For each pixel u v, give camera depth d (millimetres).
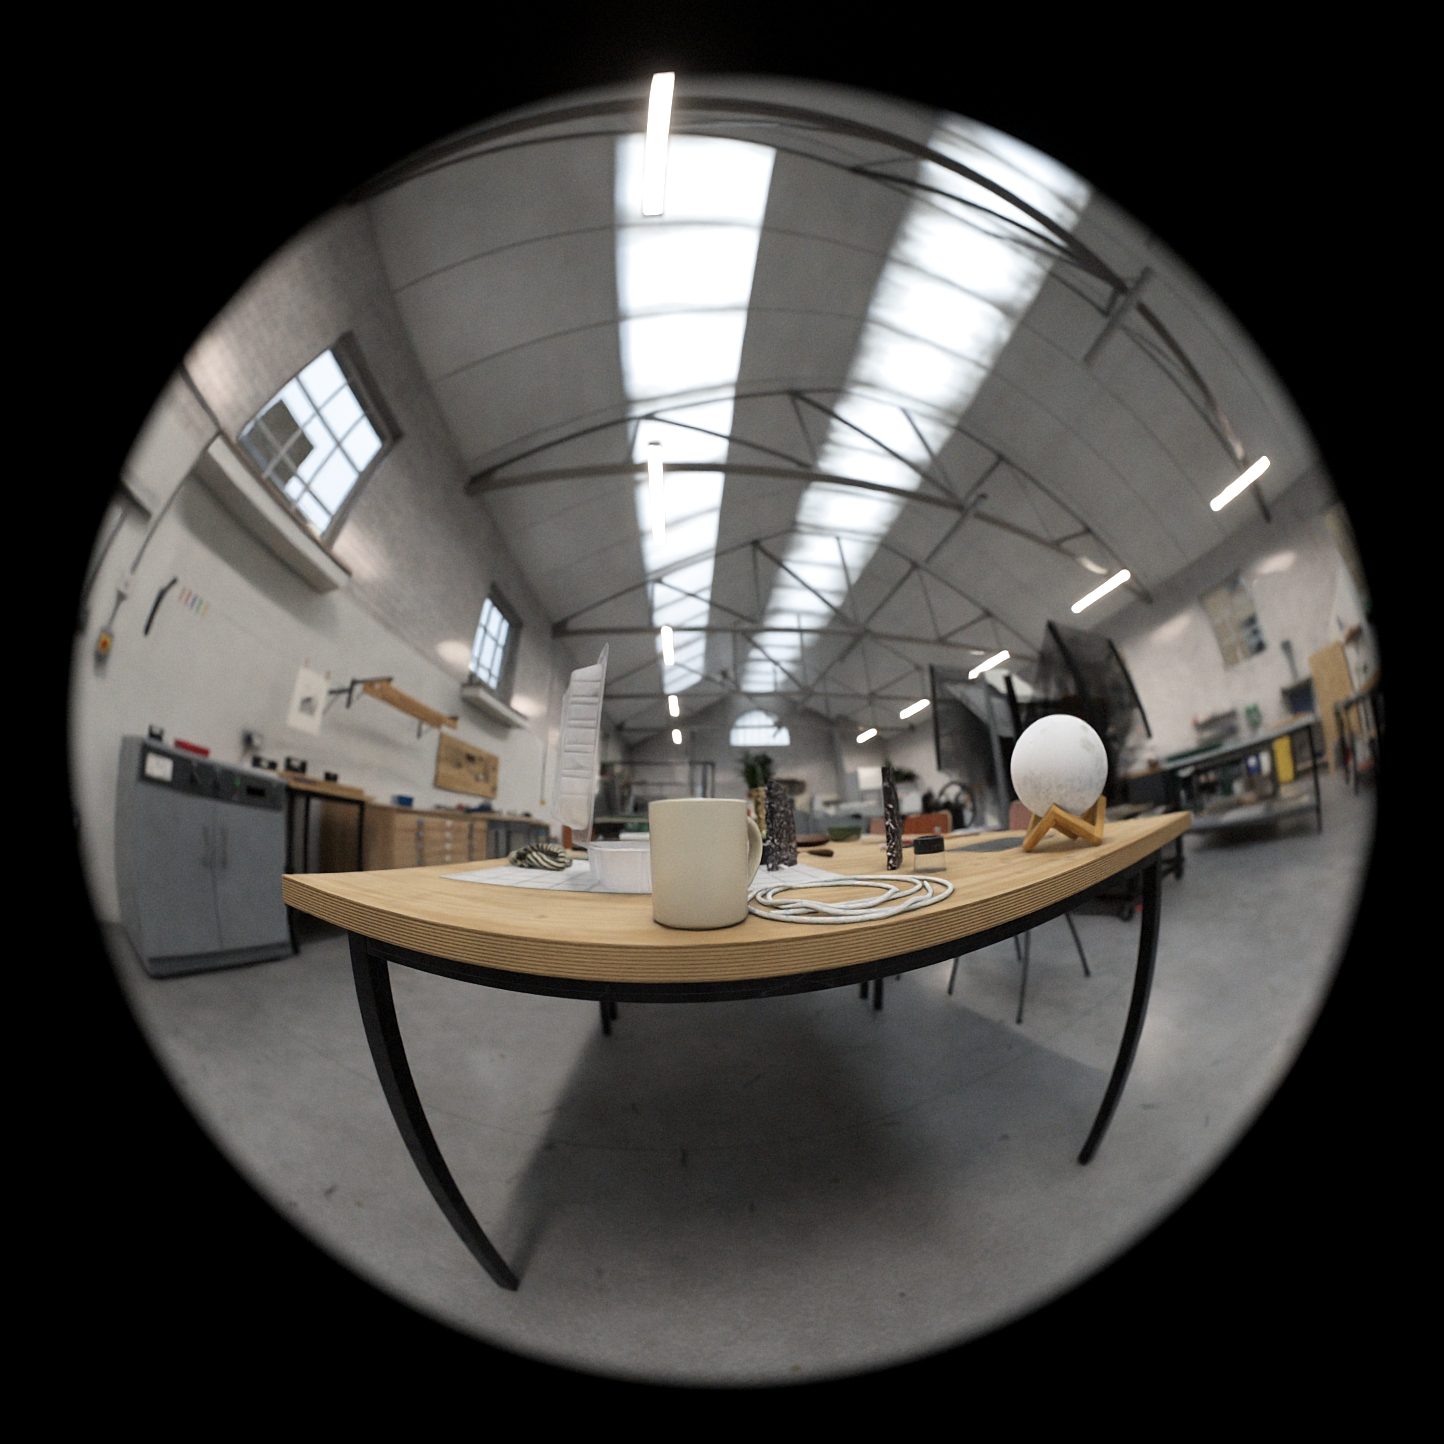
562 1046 941
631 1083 786
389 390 1514
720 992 247
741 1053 980
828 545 8818
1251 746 976
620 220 1208
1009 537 6290
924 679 12626
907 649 11740
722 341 3178
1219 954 408
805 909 278
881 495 7006
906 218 1332
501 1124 488
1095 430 3087
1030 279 1493
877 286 2604
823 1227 260
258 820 777
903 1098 625
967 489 5952
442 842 2288
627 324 2510
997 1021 855
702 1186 399
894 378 4200
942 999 1142
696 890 247
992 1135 376
